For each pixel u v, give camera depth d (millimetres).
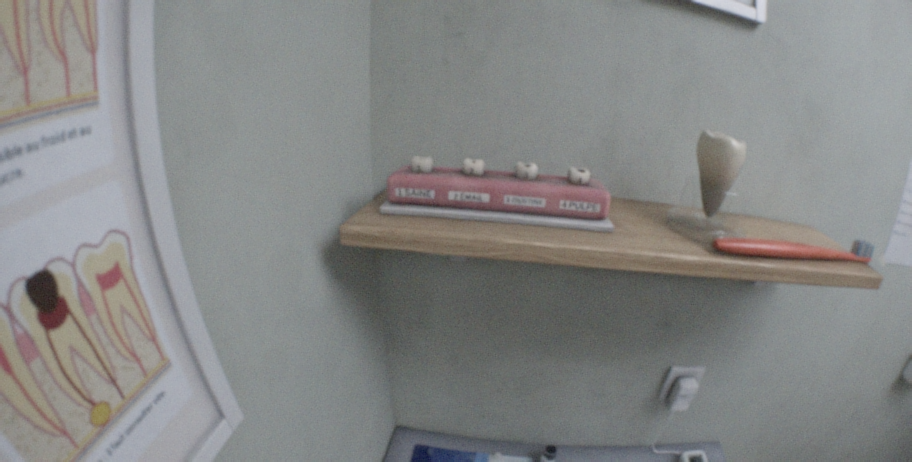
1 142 69
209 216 235
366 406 603
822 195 434
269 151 301
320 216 413
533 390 685
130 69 130
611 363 632
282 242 339
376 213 415
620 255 341
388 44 477
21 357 82
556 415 705
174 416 185
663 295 562
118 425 137
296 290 371
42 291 98
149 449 158
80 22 94
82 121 113
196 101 203
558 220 386
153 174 163
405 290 636
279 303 340
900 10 247
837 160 403
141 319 165
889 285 450
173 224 183
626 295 573
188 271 216
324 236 428
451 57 473
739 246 322
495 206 398
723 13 371
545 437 739
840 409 601
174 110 184
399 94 505
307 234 387
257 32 249
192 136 206
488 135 510
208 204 232
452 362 685
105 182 134
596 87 458
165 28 157
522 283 595
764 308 536
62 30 85
